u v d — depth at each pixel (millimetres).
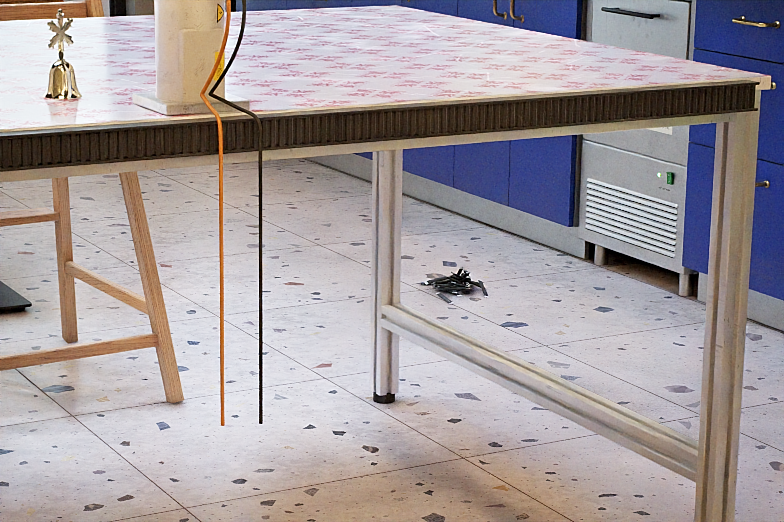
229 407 3948
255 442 3729
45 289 4908
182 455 3647
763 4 4455
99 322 4596
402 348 4409
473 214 5848
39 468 3563
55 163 2277
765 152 4503
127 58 2945
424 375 4197
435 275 5123
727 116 2839
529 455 3677
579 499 3442
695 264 4788
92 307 4735
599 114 2669
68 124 2307
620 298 4904
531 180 5425
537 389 3443
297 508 3376
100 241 5471
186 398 4005
